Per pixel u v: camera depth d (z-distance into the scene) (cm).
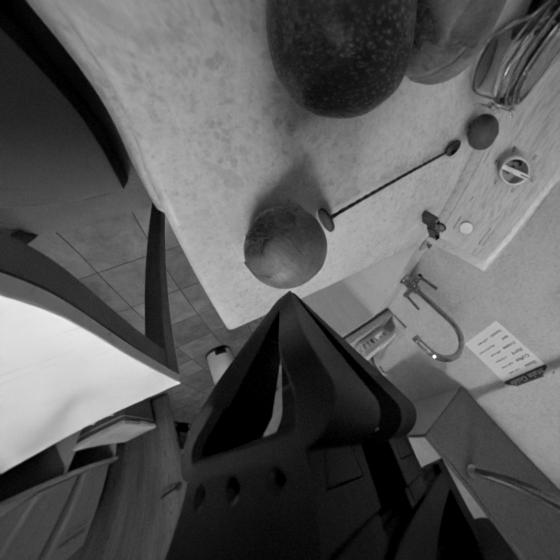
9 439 14.7
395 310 99.5
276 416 280.0
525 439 53.8
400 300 93.9
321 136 15.2
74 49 11.1
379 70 6.1
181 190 11.9
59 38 10.9
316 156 16.3
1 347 9.9
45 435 16.7
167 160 10.3
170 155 10.2
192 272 112.9
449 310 71.7
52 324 10.6
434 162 27.6
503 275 50.8
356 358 6.7
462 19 7.6
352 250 30.9
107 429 109.2
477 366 66.6
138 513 116.4
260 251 13.2
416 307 78.6
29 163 32.1
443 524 5.1
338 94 6.8
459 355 55.8
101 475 116.4
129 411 126.1
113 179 42.5
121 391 19.4
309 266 14.3
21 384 12.0
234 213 15.5
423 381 97.4
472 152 32.9
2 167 31.1
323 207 21.0
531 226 40.6
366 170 20.9
